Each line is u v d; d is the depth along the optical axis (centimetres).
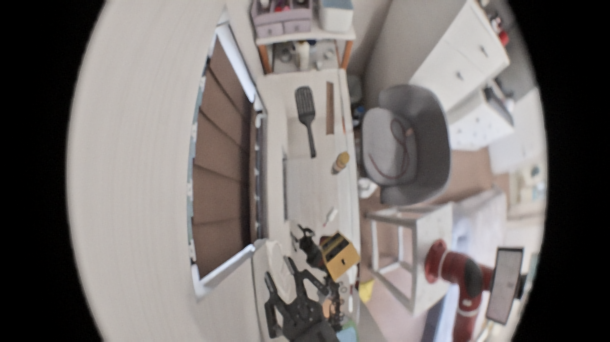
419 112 66.0
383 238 127.4
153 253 11.9
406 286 120.2
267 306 23.2
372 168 69.7
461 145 123.4
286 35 54.3
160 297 11.0
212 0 21.7
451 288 80.8
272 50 80.2
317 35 54.6
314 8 56.0
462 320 21.1
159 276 12.1
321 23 52.0
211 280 29.0
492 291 14.1
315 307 21.5
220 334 23.0
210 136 37.1
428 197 50.4
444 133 51.7
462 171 134.7
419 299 53.2
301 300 22.6
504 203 67.4
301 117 53.7
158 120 14.2
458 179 133.4
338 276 38.7
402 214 129.8
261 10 49.2
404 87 62.3
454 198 130.5
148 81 10.9
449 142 48.6
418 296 53.5
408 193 60.9
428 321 100.1
